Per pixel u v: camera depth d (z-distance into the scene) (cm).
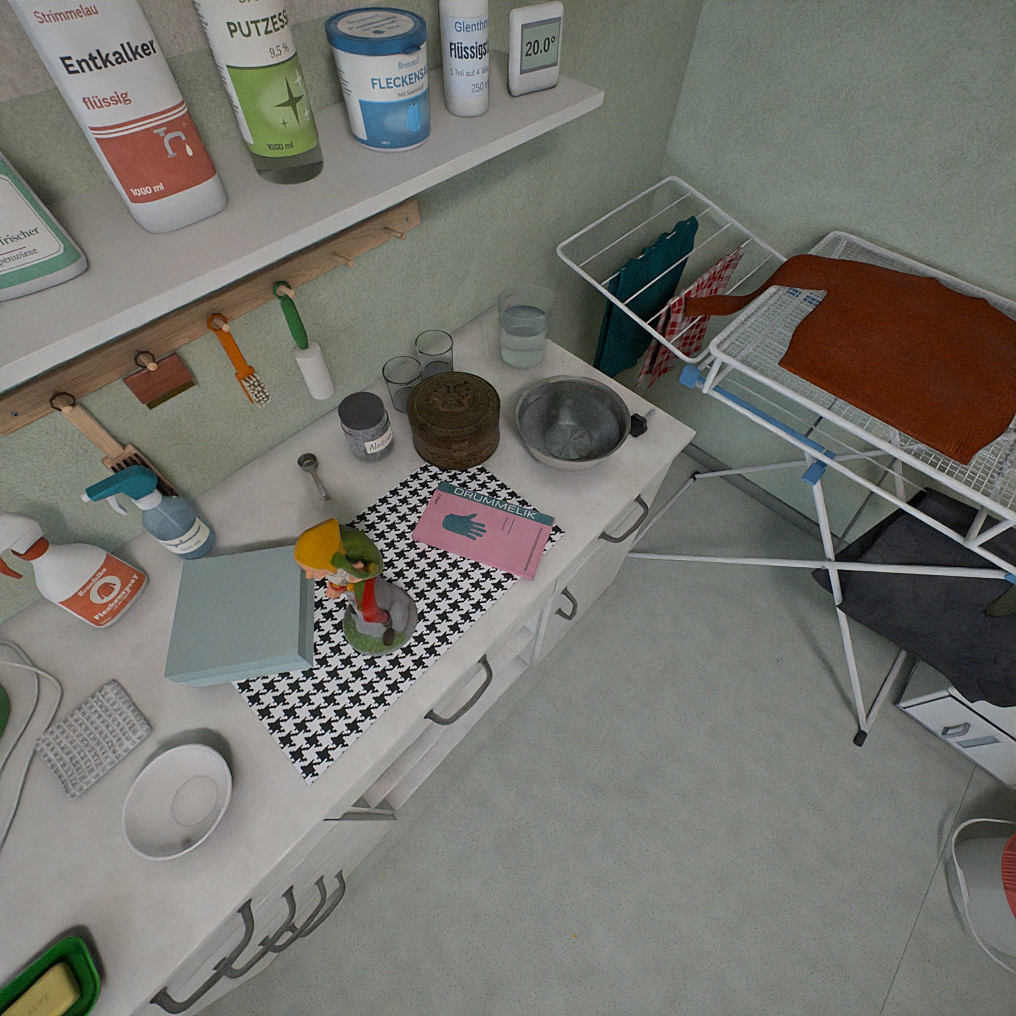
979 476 140.1
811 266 113.5
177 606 75.0
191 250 52.6
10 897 63.3
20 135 52.1
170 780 68.9
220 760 67.1
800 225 132.6
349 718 75.2
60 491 76.4
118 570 79.0
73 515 80.1
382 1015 120.3
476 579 87.5
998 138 99.6
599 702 159.3
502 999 122.3
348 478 98.3
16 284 46.6
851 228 125.3
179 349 76.9
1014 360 98.5
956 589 102.6
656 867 137.0
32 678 77.2
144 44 44.1
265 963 114.6
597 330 181.9
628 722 156.3
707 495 202.2
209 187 53.9
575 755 151.1
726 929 130.4
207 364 81.6
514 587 87.1
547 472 100.2
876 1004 123.5
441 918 130.1
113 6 41.4
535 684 161.7
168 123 48.2
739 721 157.3
